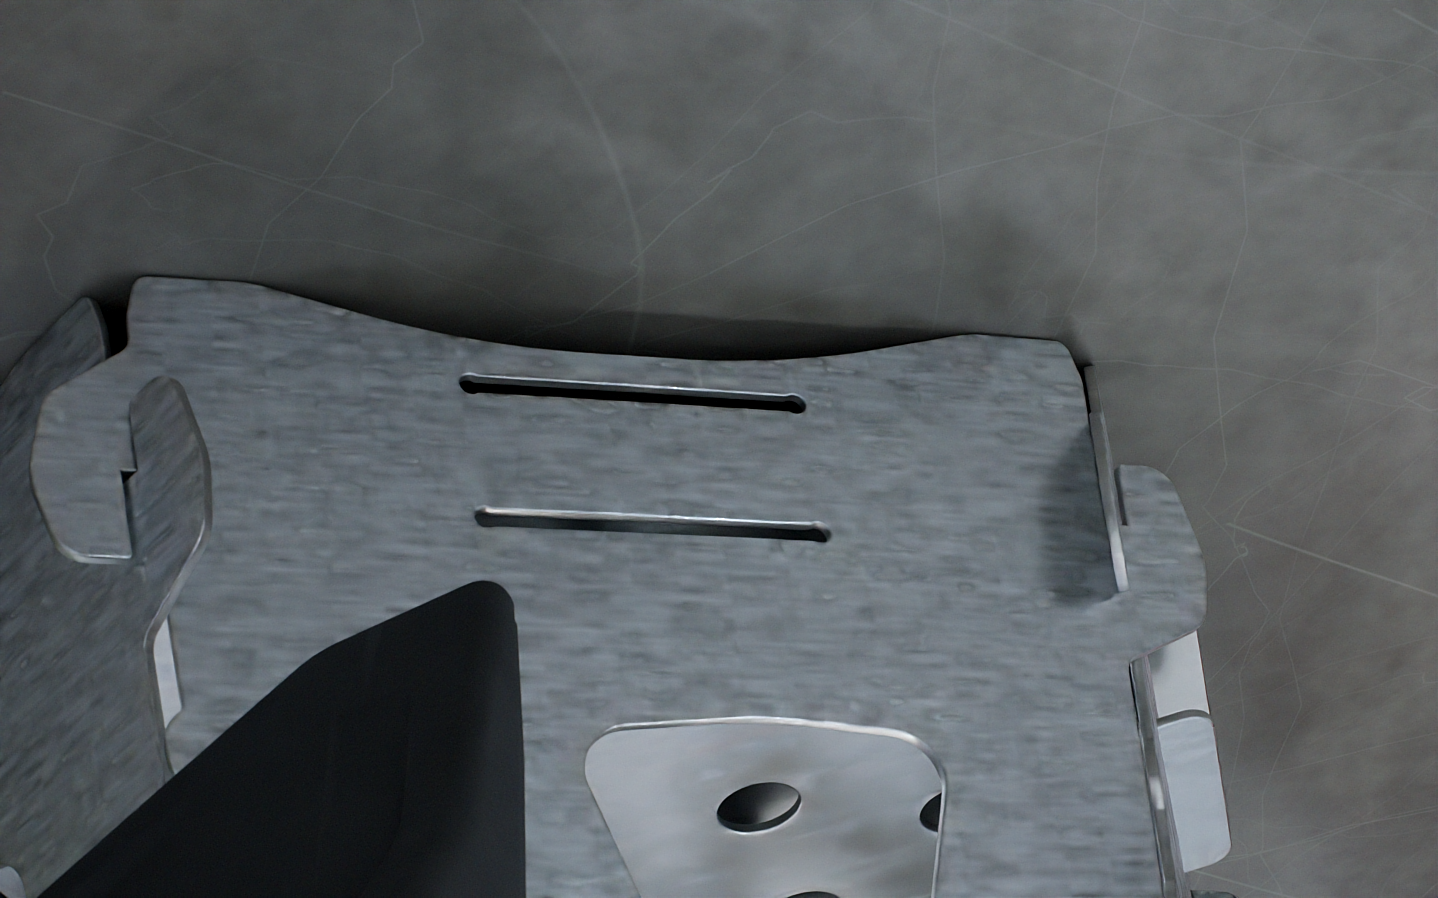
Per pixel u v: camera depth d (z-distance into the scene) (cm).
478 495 16.9
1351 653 23.1
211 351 16.7
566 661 16.5
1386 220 19.0
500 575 16.6
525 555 16.8
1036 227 18.3
